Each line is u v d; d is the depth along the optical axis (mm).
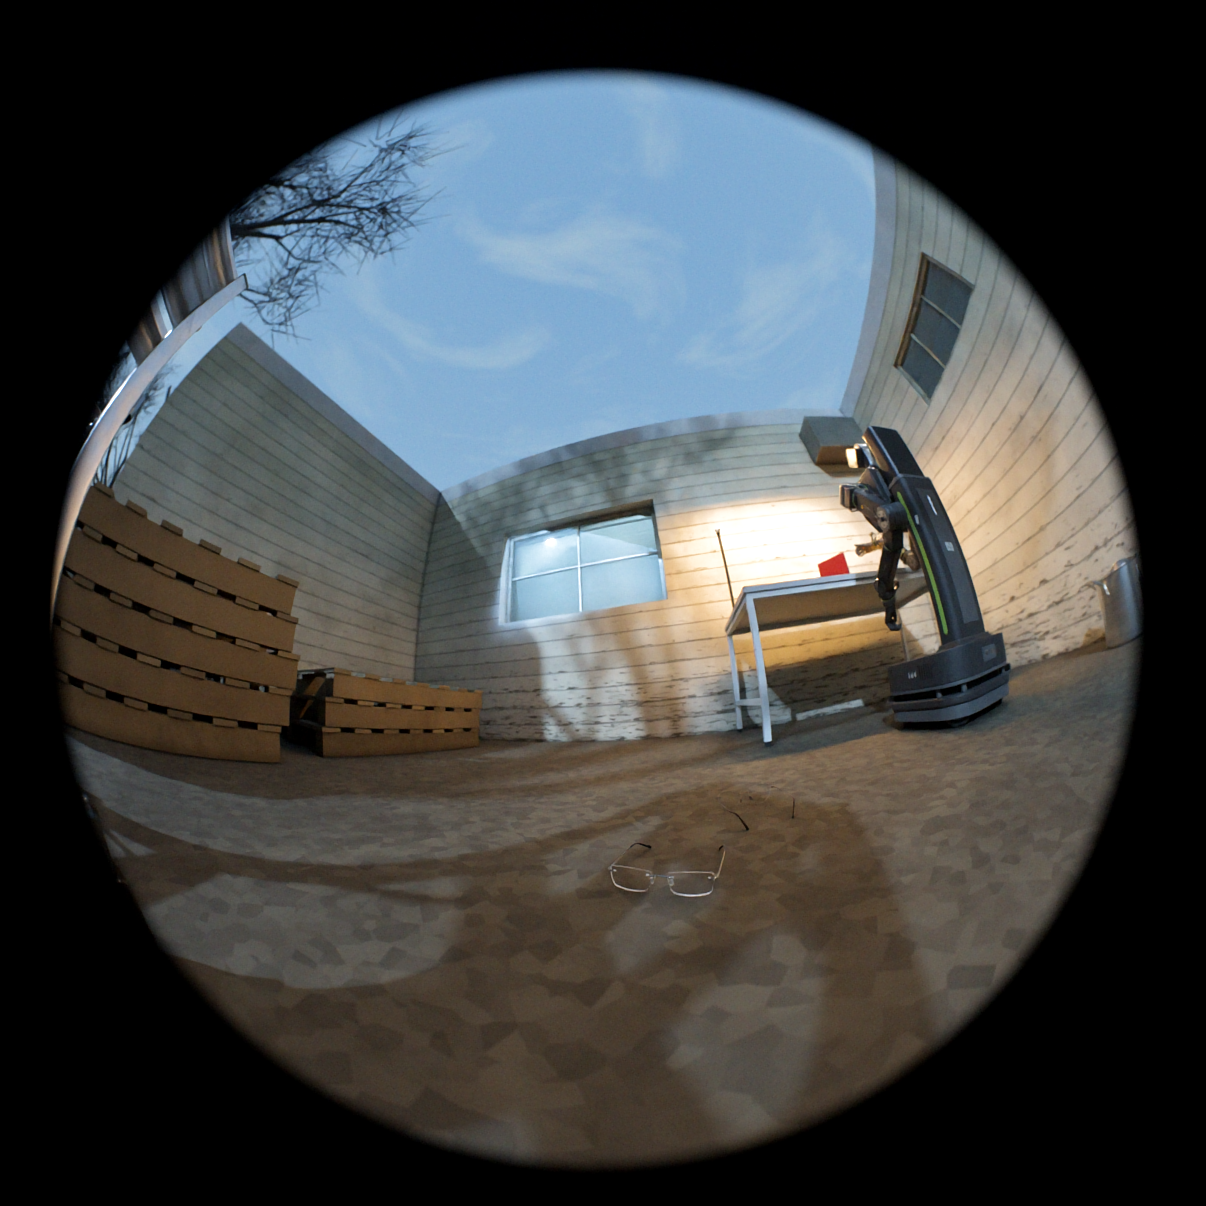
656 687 2331
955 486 1133
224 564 527
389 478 2861
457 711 2064
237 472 1131
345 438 2196
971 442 813
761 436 2586
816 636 2048
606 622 2579
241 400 949
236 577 579
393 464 2905
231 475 1081
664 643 2398
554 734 2467
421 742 1541
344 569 2313
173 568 320
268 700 668
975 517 1006
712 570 2424
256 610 663
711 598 2373
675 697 2271
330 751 981
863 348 1486
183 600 366
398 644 2913
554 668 2611
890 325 986
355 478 2395
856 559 2057
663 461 2822
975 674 456
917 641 1722
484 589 3046
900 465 729
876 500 760
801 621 1977
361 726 1182
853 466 1043
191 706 360
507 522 3186
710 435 2752
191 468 693
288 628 794
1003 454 559
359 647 2421
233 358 668
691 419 2869
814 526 2237
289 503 1689
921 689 647
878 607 1770
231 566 556
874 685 1797
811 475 2340
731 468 2595
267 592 710
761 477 2486
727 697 2156
